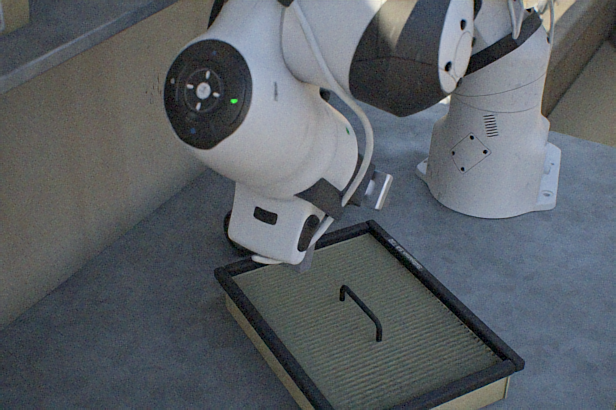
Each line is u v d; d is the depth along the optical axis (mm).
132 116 1066
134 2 646
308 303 953
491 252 1093
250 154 612
